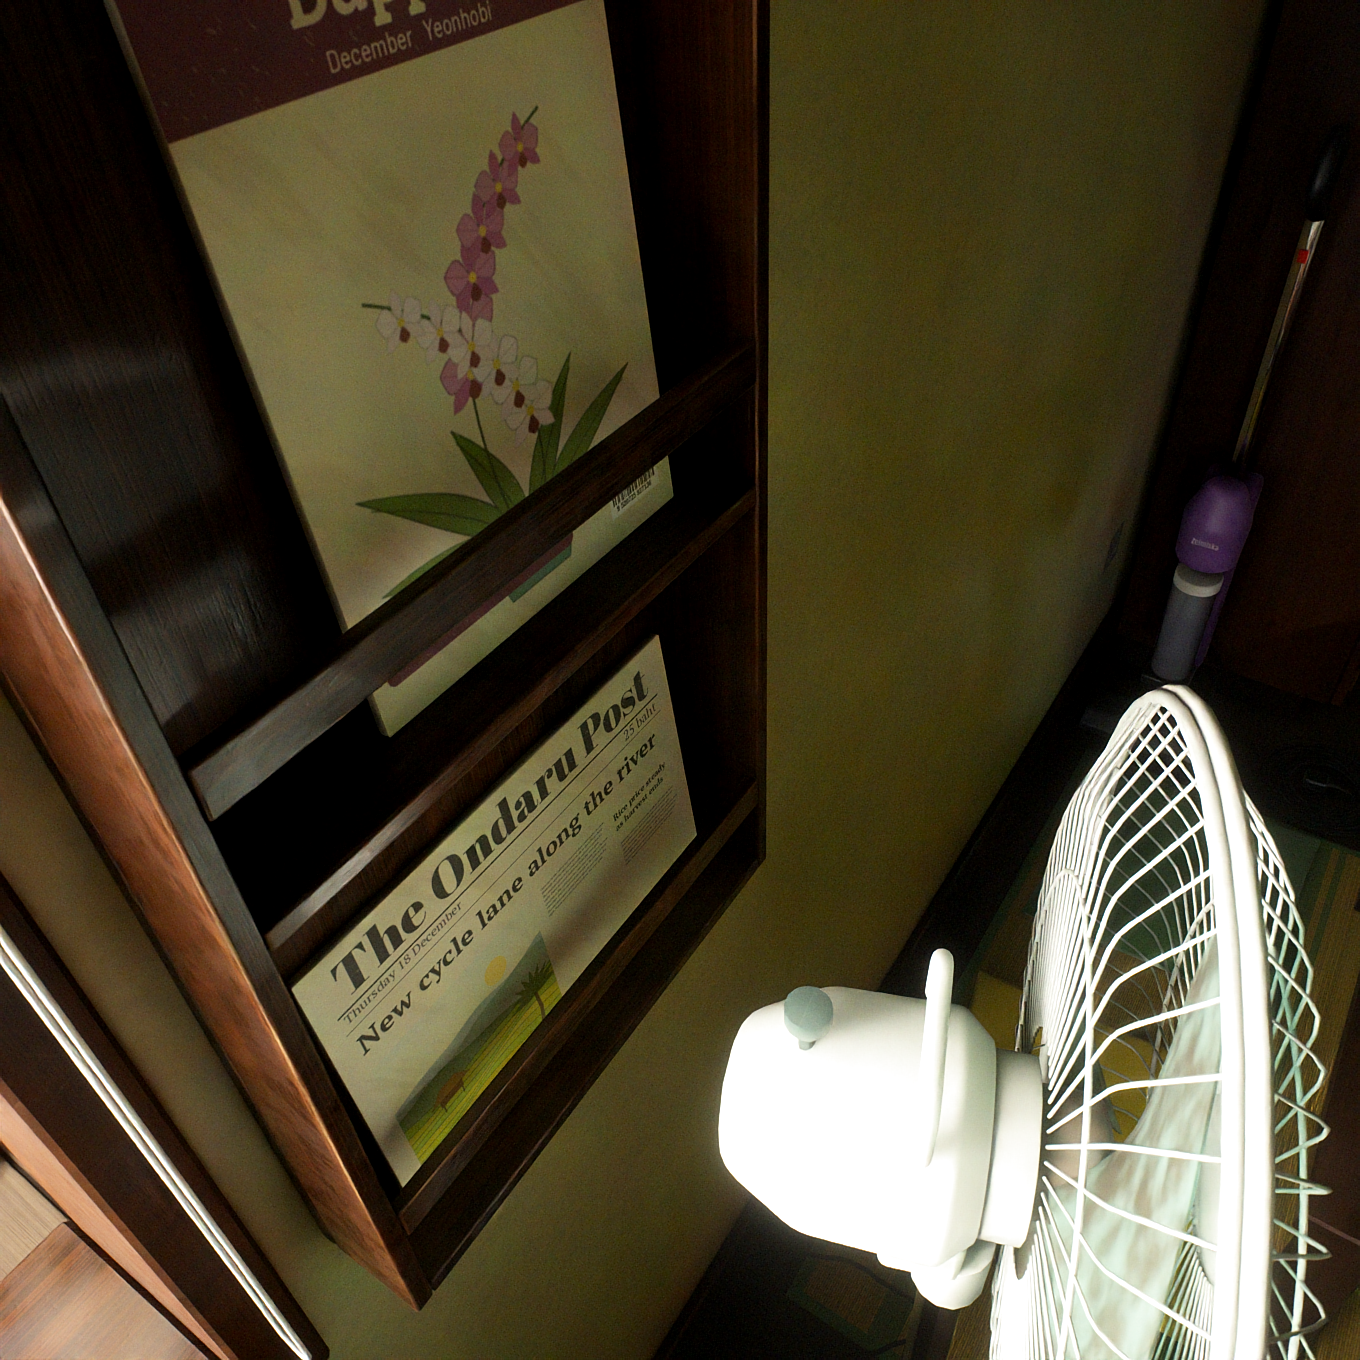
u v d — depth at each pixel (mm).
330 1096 472
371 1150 632
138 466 371
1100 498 1826
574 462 476
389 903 556
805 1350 1447
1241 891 372
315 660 387
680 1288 1319
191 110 335
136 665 396
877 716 1203
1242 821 392
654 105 515
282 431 391
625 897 740
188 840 360
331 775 461
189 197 341
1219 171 1736
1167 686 528
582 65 462
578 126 470
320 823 442
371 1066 575
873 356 871
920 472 1053
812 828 1146
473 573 434
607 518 560
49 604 296
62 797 403
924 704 1346
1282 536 2038
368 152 389
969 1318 1465
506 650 516
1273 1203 322
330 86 370
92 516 363
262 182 360
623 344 533
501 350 468
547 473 513
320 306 390
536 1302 953
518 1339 947
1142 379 1783
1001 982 1789
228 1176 553
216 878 375
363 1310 710
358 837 437
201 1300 552
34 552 285
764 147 504
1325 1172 1179
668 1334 1340
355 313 403
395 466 437
